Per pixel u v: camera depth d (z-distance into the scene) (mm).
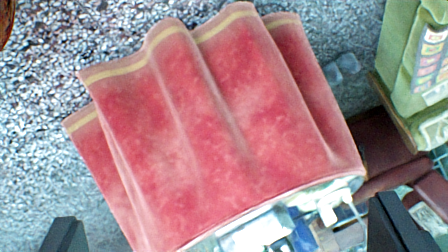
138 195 1825
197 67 1787
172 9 1852
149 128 1836
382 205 149
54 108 2087
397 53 2543
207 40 1924
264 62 1819
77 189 2937
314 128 1798
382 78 2988
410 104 2706
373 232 153
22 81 1840
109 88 1845
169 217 1726
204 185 1700
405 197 4268
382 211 146
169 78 1804
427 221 4204
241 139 1749
